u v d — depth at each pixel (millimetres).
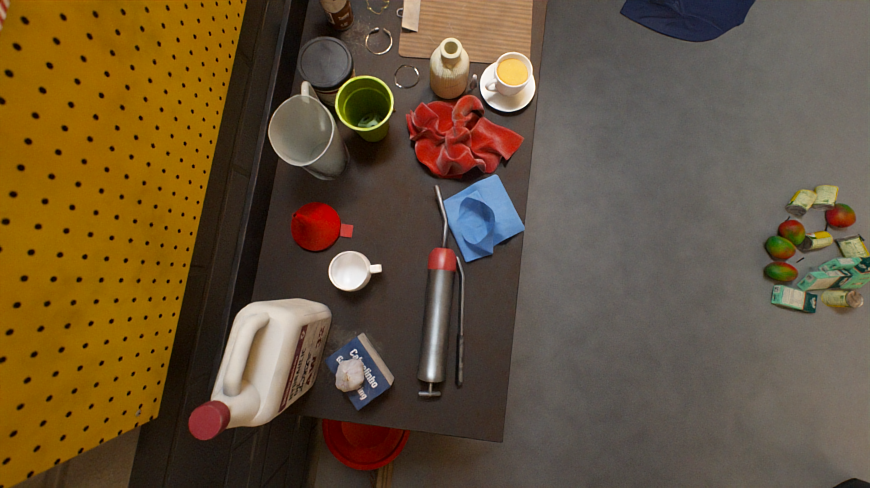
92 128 368
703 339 1611
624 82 1759
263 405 523
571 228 1669
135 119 416
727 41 1788
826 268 1614
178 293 525
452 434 723
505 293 758
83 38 348
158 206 467
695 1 1803
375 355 715
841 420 1572
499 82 740
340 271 750
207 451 690
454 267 719
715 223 1675
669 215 1679
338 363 678
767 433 1563
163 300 497
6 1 256
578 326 1615
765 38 1791
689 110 1743
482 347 744
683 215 1679
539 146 1716
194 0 482
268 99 728
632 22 1798
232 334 535
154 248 469
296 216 646
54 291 352
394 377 736
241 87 646
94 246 387
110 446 466
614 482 1536
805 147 1723
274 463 1041
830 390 1587
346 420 725
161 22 435
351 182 785
